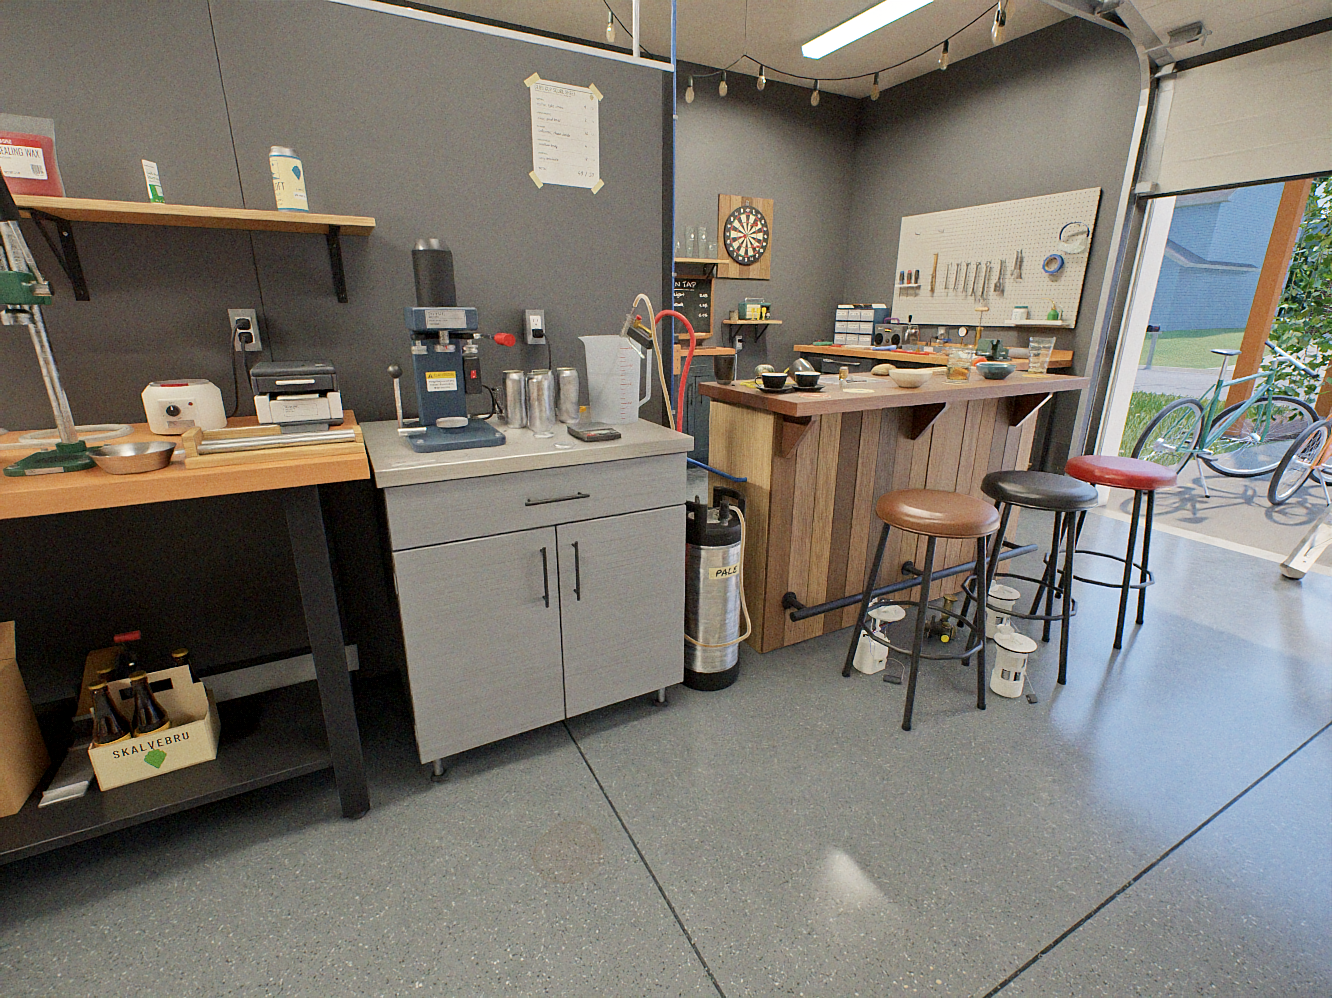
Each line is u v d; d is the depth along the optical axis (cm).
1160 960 116.4
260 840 141.9
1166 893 129.8
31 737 131.7
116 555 163.1
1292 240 564.8
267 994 110.1
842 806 152.2
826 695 195.9
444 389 163.6
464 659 149.4
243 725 150.4
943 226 436.1
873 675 206.7
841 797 155.0
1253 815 150.0
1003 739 176.2
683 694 196.1
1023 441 259.5
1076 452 371.5
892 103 462.2
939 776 162.1
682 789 157.4
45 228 141.1
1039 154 375.4
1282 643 227.6
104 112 140.8
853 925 122.8
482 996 109.9
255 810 150.3
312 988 111.1
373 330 178.1
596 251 203.0
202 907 126.0
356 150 165.1
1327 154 265.3
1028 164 381.9
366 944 118.8
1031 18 352.2
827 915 124.8
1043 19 353.4
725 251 464.7
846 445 210.8
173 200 150.3
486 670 153.0
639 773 162.7
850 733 178.4
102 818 122.9
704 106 429.2
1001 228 399.8
